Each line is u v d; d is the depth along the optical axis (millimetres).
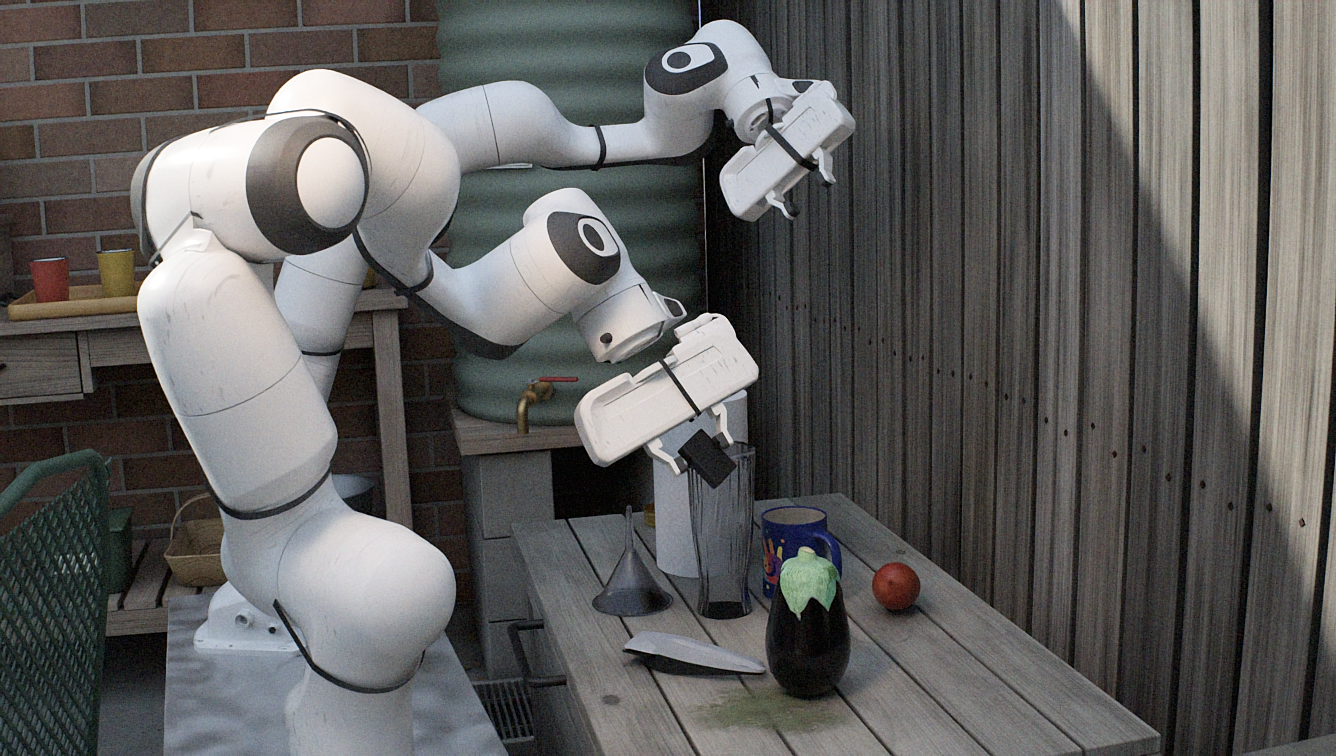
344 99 1084
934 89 1924
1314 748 768
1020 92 1674
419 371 3163
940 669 1449
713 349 1460
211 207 998
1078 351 1584
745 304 2984
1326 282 1142
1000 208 1770
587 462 3297
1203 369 1337
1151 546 1451
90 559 1304
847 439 2395
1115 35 1441
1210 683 1353
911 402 2101
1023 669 1439
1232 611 1310
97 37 2860
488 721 1607
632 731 1325
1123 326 1481
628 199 2606
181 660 1796
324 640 1066
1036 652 1483
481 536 2679
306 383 1048
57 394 2531
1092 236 1530
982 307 1832
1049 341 1650
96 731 1385
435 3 2676
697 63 1804
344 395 3131
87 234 2929
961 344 1911
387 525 1088
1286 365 1206
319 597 1057
